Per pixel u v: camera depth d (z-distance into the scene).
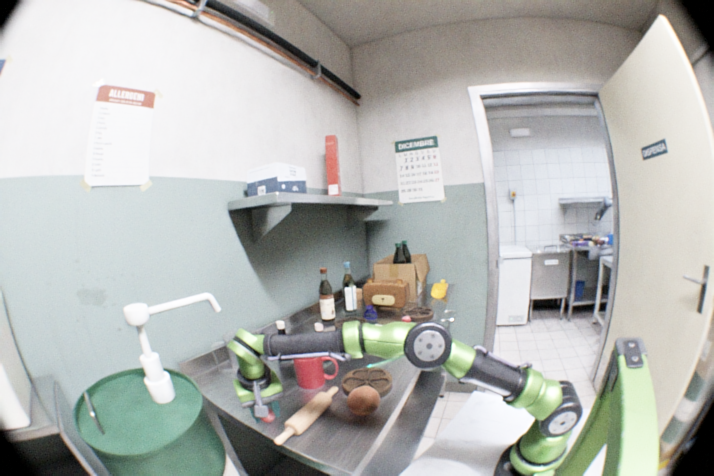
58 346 0.279
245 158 0.933
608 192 2.224
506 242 3.039
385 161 1.754
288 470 0.806
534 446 0.264
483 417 0.537
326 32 1.478
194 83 0.695
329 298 1.114
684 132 0.277
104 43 0.351
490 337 1.471
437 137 1.571
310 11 1.295
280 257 1.094
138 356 0.501
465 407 0.604
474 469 0.360
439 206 1.606
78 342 0.341
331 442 0.410
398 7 1.284
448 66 1.471
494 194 1.430
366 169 1.825
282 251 1.107
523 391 0.288
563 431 0.236
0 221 0.153
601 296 1.995
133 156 0.532
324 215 1.408
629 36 0.634
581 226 2.487
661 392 0.297
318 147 1.379
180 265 0.681
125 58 0.439
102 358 0.395
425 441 1.150
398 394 0.568
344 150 1.637
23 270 0.220
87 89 0.354
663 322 0.460
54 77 0.237
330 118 1.499
